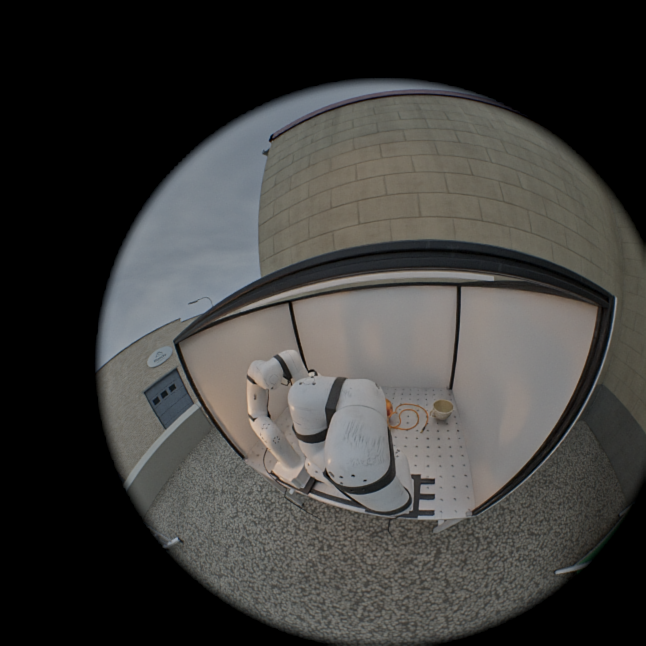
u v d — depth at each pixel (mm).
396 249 88
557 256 528
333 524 751
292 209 768
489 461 373
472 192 531
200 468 816
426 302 825
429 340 919
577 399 106
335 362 1107
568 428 119
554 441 135
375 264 94
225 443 1288
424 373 1021
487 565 298
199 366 382
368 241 852
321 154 468
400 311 875
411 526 733
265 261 1014
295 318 1007
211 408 428
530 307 232
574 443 805
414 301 835
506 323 344
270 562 318
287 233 878
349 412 189
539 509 494
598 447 525
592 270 391
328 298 908
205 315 146
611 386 542
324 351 1083
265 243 931
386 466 154
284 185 635
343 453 142
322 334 1027
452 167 451
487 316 463
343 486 143
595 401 802
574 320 119
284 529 629
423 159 458
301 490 446
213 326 443
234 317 541
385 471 151
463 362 774
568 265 512
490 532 532
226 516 508
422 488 475
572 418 112
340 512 850
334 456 143
